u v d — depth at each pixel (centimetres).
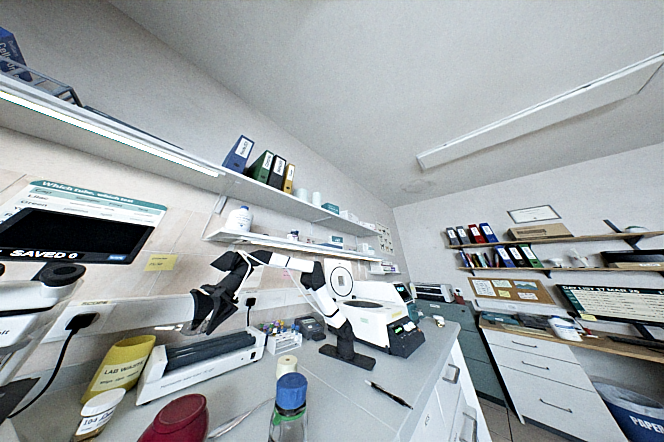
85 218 31.9
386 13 77.0
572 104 110.2
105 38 69.7
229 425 29.6
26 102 36.0
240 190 76.9
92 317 40.0
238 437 28.0
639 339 113.4
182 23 82.1
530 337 116.3
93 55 64.7
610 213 148.2
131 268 51.6
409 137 146.9
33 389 35.2
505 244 176.6
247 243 76.4
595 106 111.0
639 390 113.4
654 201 136.3
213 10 77.7
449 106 118.7
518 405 110.6
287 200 86.5
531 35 82.6
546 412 103.1
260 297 73.3
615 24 78.2
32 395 34.9
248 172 92.8
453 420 51.9
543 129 134.9
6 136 44.5
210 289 37.1
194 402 26.9
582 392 98.1
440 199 254.9
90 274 45.8
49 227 28.3
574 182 169.7
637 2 71.8
